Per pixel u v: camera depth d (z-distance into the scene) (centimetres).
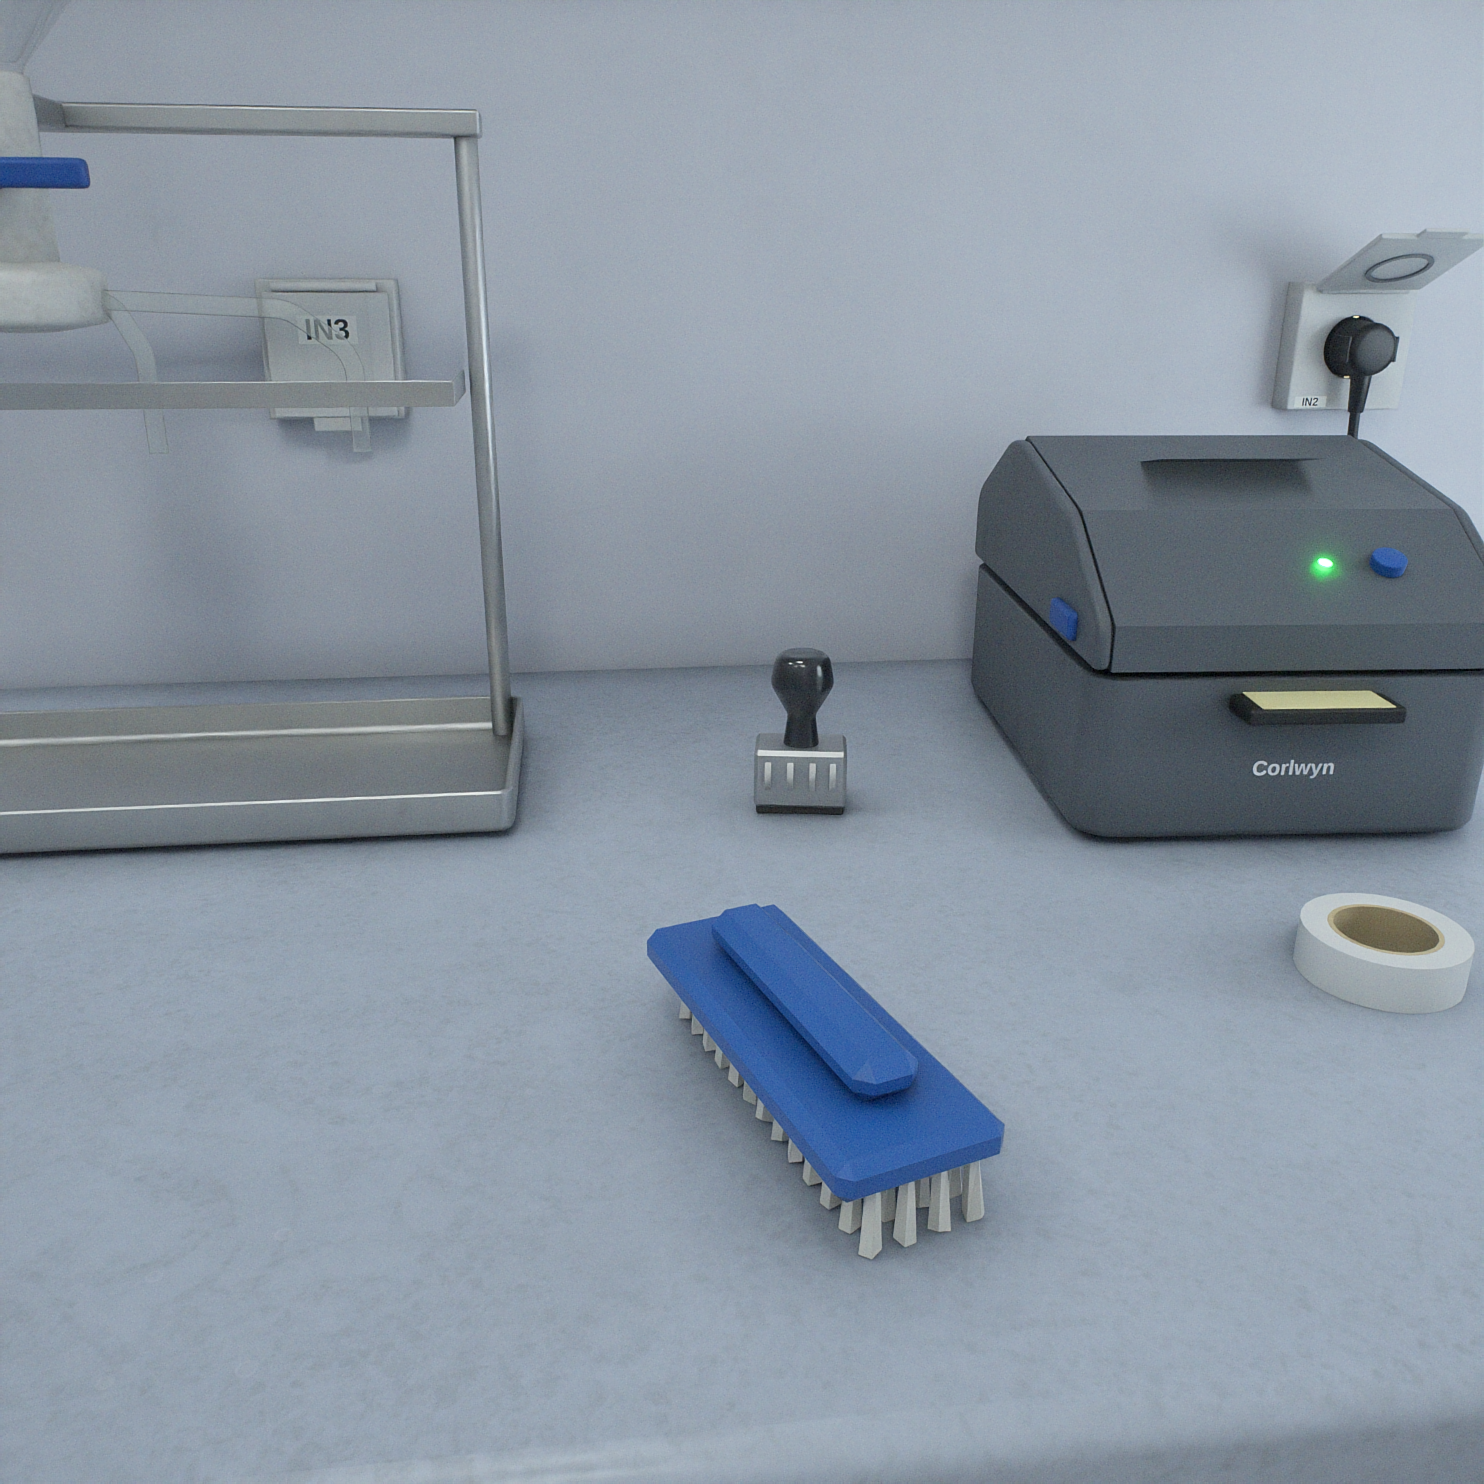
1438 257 79.3
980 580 80.7
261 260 77.8
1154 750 60.6
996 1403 32.2
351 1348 33.7
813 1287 35.8
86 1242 37.3
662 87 77.2
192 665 85.7
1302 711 57.8
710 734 77.1
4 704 81.6
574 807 66.8
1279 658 59.3
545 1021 48.1
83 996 49.6
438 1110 43.1
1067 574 62.8
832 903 57.0
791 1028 41.2
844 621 90.1
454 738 74.5
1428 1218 38.5
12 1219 38.1
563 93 76.7
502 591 72.3
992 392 85.9
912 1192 36.9
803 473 86.2
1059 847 62.6
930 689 85.3
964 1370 33.1
